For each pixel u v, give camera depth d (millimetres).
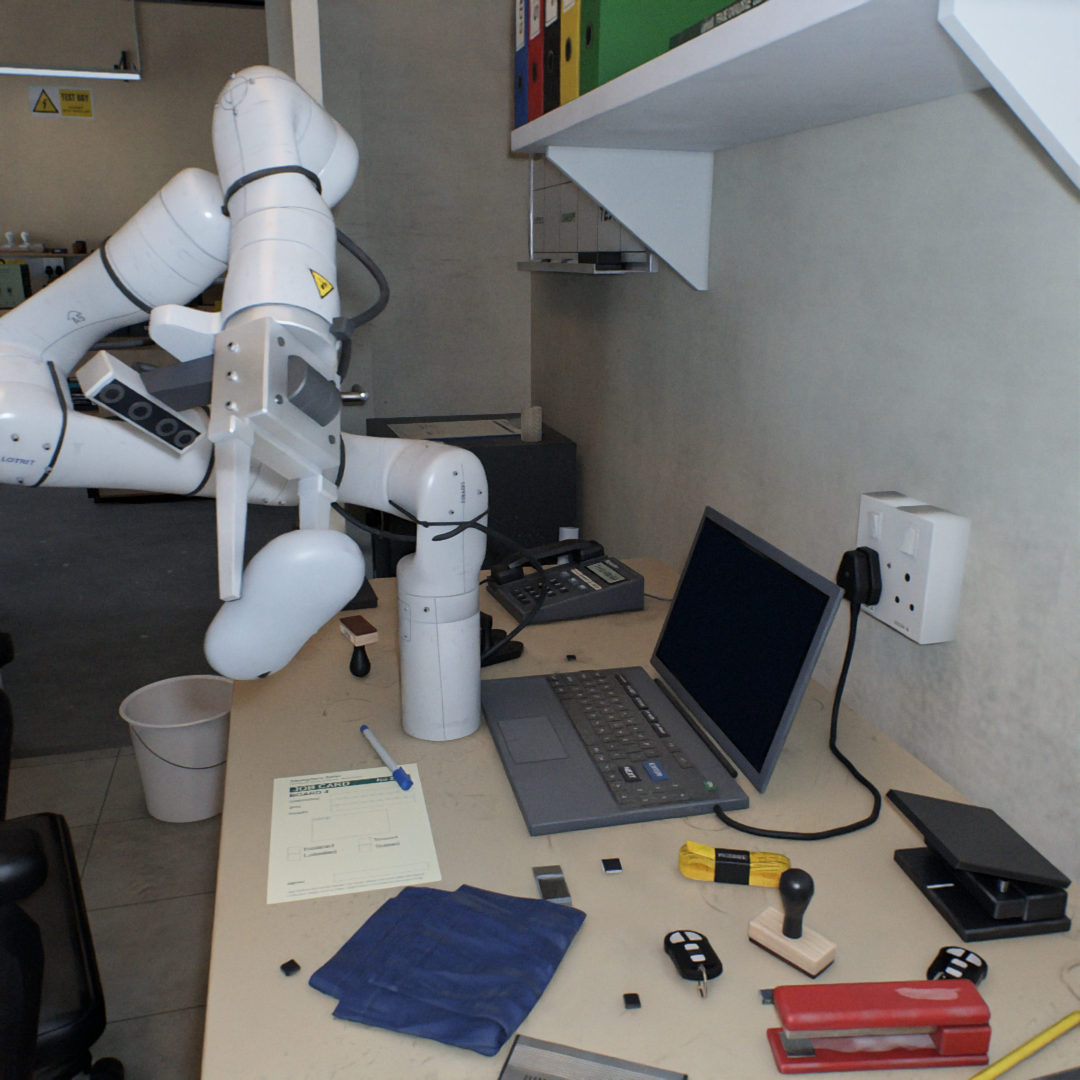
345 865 874
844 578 1078
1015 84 600
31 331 763
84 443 774
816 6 664
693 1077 651
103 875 2067
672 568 1748
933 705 1056
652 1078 634
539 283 2479
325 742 1096
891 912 817
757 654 1034
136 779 2446
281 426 579
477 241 2496
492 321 2561
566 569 1605
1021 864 787
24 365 759
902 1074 655
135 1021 1674
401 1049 673
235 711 1169
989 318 933
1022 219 884
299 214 638
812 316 1238
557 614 1454
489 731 1124
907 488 1074
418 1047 674
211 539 4516
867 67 819
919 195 1020
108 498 5168
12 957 911
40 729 2702
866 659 1173
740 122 1156
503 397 2624
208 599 3730
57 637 3351
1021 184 882
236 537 536
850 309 1156
